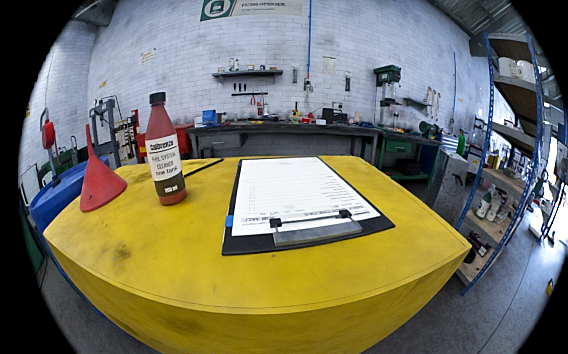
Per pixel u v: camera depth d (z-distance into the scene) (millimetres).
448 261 145
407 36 1859
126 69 1418
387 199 294
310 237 189
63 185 226
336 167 443
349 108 2344
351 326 165
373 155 1956
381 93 2291
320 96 2223
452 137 2269
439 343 444
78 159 1090
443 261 148
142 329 154
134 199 245
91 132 1589
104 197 208
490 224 685
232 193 289
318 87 2165
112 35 921
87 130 167
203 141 1609
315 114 2323
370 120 2459
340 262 168
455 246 165
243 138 1832
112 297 100
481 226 691
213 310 107
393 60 2062
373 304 139
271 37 1774
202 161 462
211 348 174
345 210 242
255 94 2080
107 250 122
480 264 757
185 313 107
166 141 210
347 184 340
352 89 2226
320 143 2511
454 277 872
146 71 1571
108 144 1540
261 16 1601
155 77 1664
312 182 340
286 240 183
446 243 175
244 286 136
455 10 1185
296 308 119
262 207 252
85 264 81
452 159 1143
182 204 251
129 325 157
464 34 1670
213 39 1640
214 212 240
